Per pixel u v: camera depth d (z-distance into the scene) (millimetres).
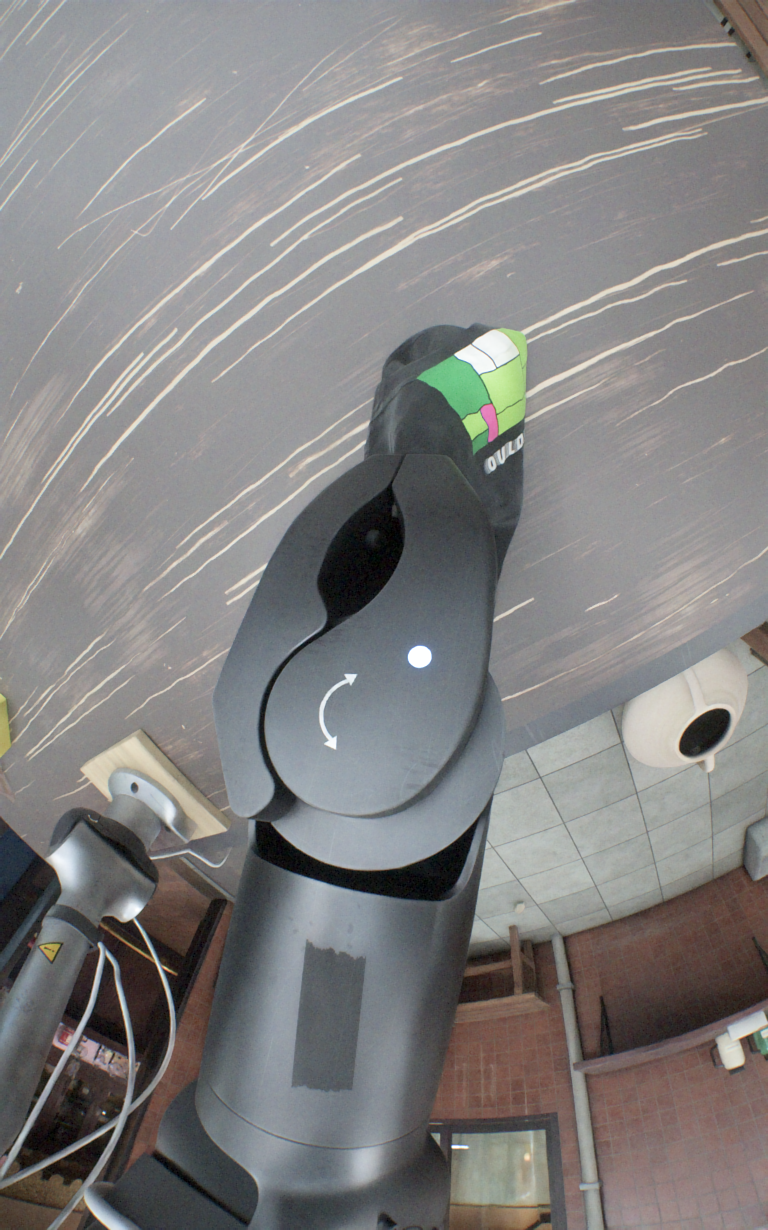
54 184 163
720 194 146
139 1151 559
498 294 205
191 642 321
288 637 94
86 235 189
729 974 1067
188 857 1676
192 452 259
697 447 227
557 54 115
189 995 1292
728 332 191
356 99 148
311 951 64
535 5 93
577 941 1684
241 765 79
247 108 149
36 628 337
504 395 190
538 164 163
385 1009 60
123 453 262
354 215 189
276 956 65
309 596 100
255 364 233
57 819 496
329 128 160
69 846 270
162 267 205
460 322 215
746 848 1387
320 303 216
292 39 119
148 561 295
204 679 335
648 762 955
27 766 447
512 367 183
